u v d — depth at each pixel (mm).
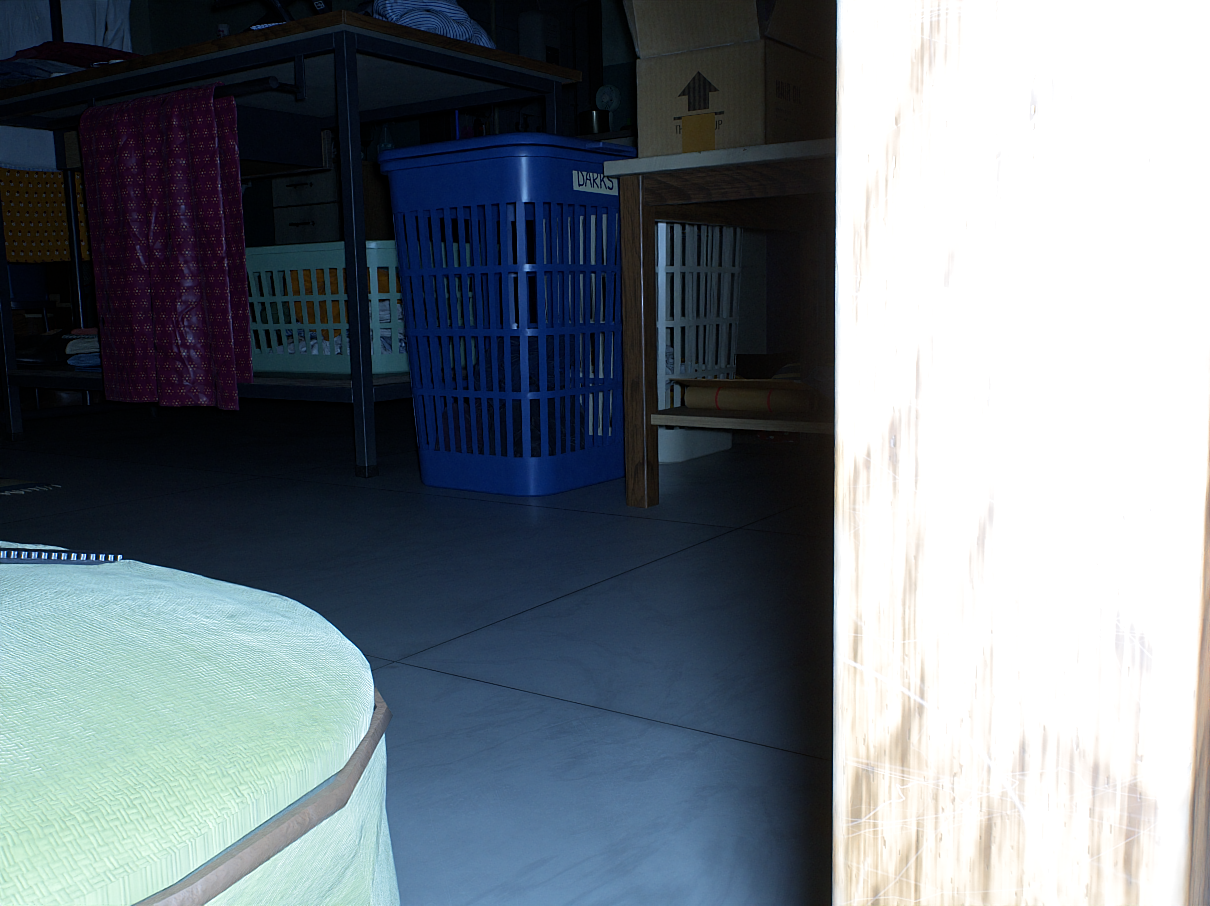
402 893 557
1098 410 121
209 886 149
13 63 2302
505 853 595
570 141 1592
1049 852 130
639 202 1493
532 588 1137
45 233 2953
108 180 2020
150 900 144
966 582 132
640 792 665
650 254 1517
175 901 145
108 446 2380
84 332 2512
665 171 1464
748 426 1459
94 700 171
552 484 1664
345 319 2140
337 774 183
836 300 138
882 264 133
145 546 1378
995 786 133
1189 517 118
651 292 1524
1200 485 118
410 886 564
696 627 991
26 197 2906
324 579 1194
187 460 2137
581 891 555
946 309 129
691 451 1987
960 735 134
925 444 132
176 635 199
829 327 3928
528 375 1621
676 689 837
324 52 1826
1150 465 119
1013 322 125
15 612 206
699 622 1006
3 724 159
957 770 135
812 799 650
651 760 710
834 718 145
